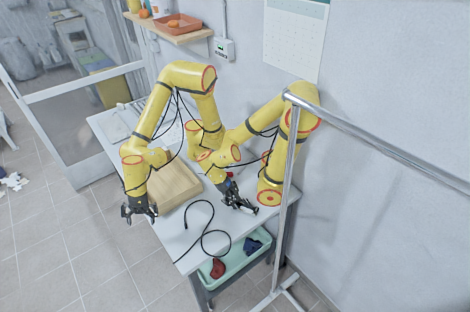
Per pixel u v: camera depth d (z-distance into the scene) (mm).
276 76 1171
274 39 1082
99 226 2212
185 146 1707
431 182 818
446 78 672
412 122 786
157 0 1509
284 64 1098
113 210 2330
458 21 608
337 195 1186
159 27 1443
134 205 1043
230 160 1133
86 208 2360
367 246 1171
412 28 684
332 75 938
